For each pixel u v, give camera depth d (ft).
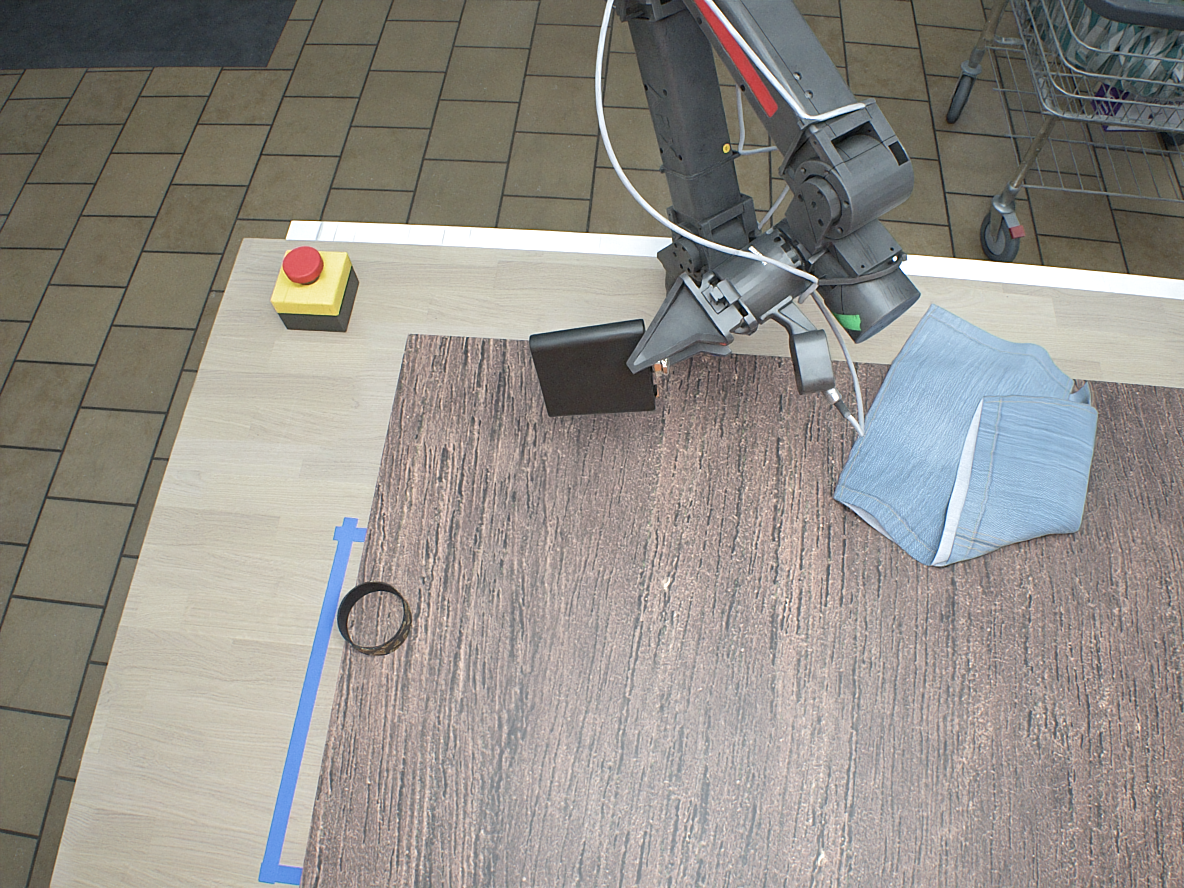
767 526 2.609
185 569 2.578
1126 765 2.274
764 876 2.178
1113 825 2.205
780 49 1.862
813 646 2.445
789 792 2.270
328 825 2.244
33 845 4.318
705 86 2.306
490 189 6.287
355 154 6.474
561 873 2.189
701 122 2.355
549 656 2.443
